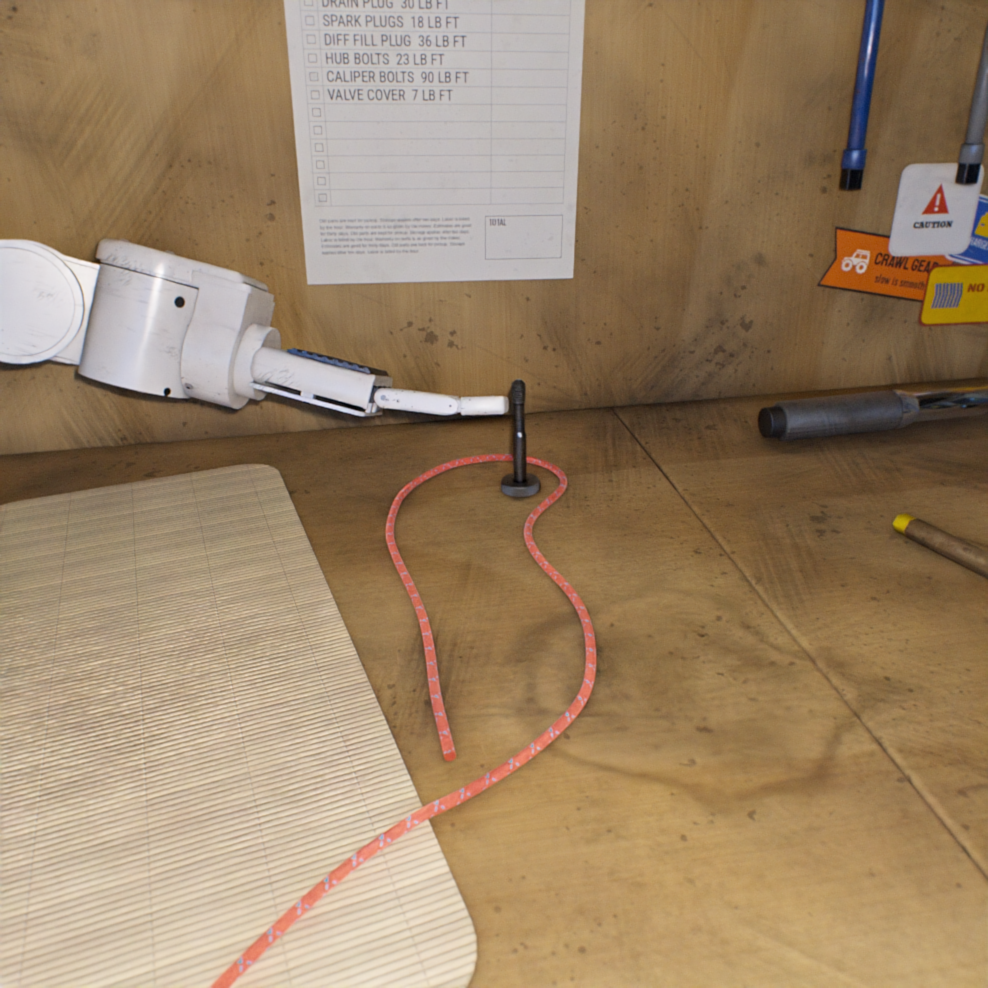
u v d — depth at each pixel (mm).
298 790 372
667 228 731
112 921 316
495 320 742
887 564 532
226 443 738
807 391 816
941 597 498
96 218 663
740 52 683
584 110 683
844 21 685
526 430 747
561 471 656
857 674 437
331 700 425
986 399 724
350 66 646
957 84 718
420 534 583
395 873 332
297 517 604
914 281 784
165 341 603
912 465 661
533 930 312
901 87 712
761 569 531
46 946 308
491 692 432
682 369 787
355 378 588
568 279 737
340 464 692
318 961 300
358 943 306
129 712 421
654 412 777
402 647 468
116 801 369
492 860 340
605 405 790
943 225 766
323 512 616
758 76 692
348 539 579
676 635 471
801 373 806
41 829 356
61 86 624
